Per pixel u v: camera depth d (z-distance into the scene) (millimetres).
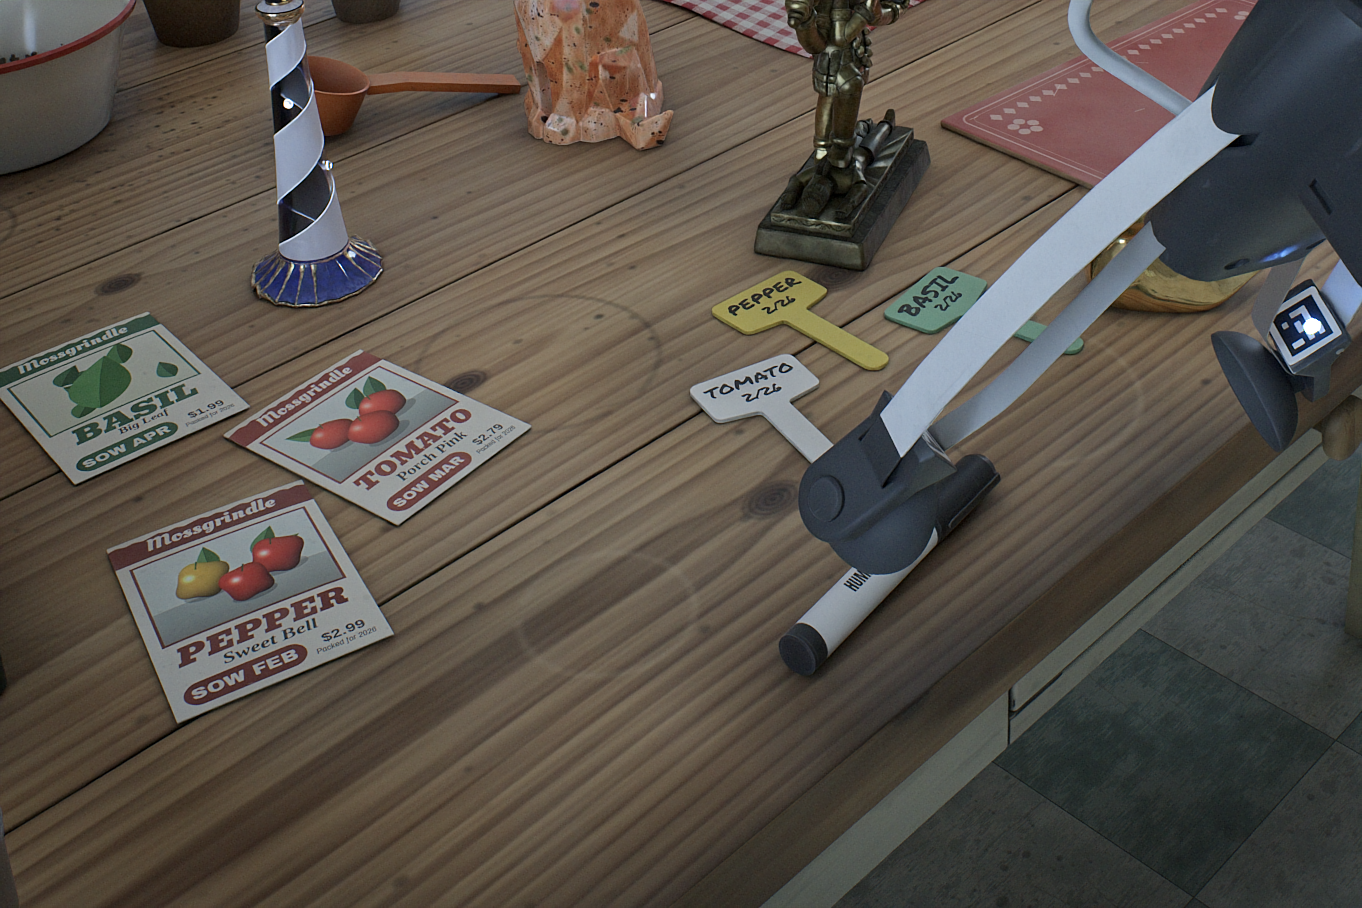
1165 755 1617
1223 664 1717
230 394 861
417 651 700
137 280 965
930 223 993
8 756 660
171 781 646
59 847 621
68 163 1095
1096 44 458
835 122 969
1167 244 440
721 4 1286
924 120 1110
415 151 1094
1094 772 1602
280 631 710
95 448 825
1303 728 1642
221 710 676
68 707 680
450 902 594
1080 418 824
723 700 671
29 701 684
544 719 666
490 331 907
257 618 717
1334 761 1607
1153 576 904
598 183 1048
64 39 1191
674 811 625
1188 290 899
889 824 781
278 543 758
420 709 673
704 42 1231
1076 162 1042
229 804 635
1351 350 878
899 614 710
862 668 684
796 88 1158
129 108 1164
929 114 1117
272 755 655
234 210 1033
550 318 916
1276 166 403
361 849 615
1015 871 1508
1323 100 388
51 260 988
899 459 474
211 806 634
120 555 756
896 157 1017
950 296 917
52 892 604
